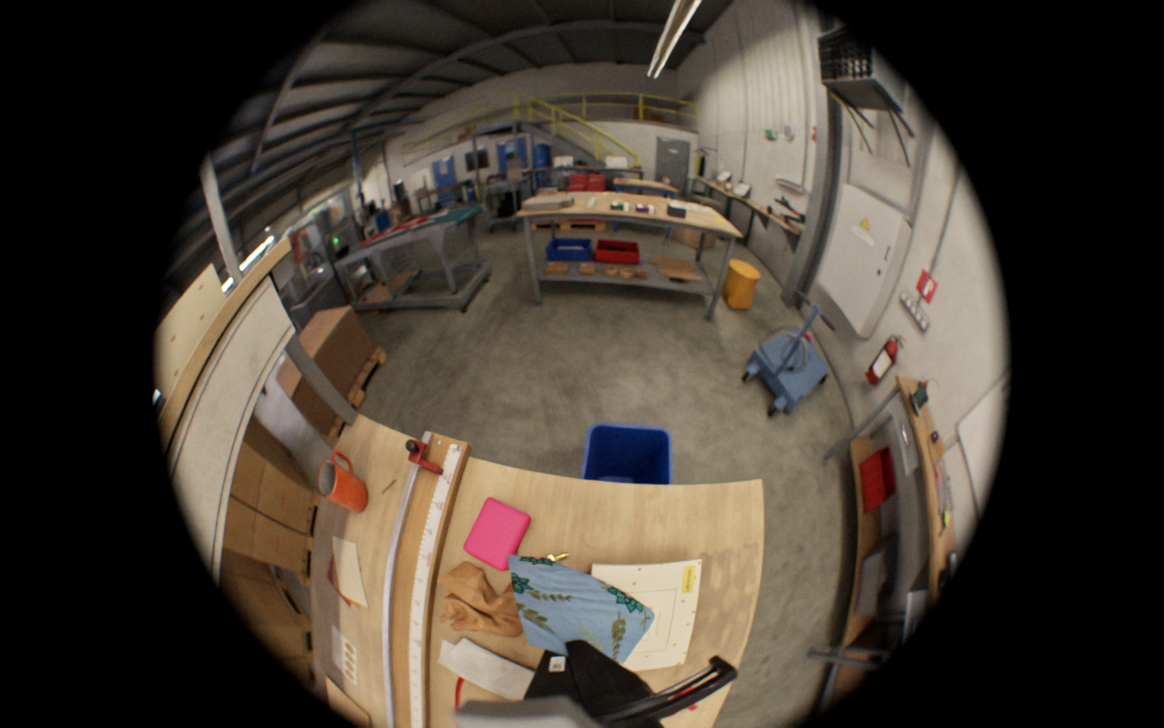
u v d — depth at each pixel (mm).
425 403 1486
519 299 2234
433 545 243
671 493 326
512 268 2674
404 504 271
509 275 2563
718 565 231
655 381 1587
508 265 2737
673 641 129
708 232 1436
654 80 4522
